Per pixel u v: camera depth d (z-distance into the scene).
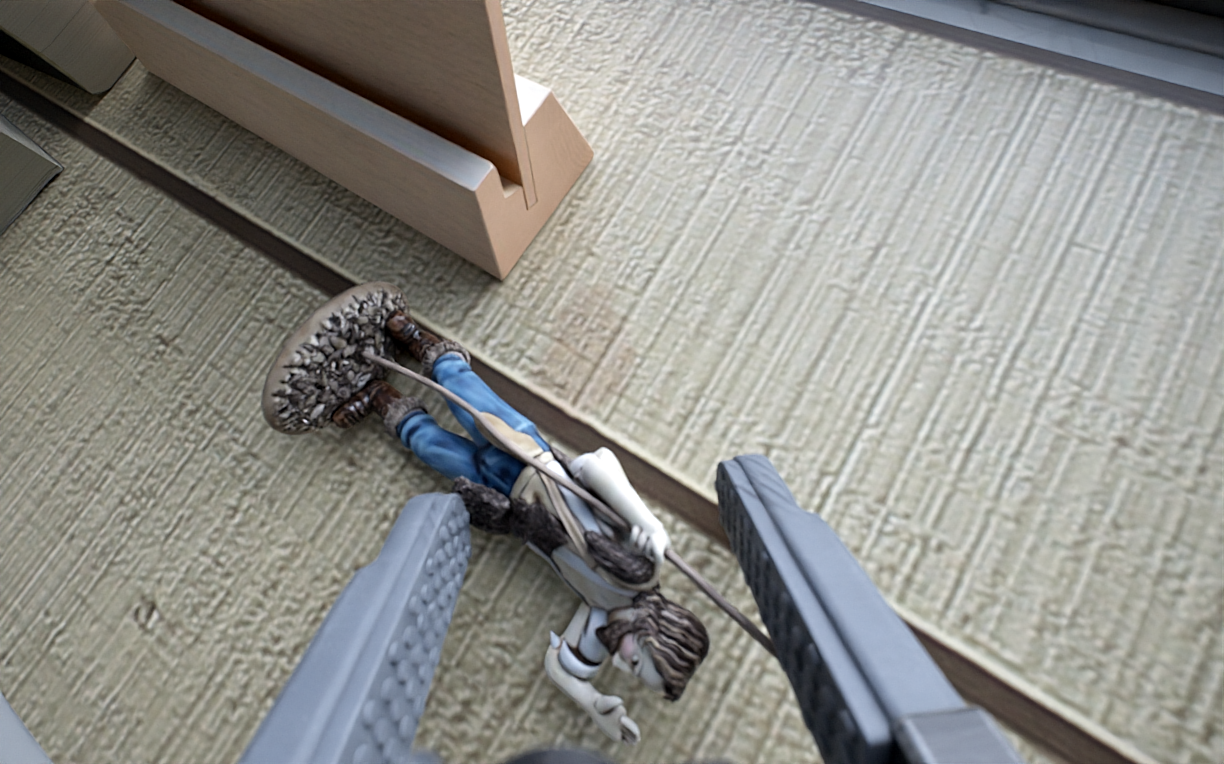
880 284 0.122
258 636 0.125
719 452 0.118
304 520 0.131
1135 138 0.122
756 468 0.093
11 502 0.149
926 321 0.118
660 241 0.136
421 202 0.132
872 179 0.130
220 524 0.135
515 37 0.166
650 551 0.085
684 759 0.102
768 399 0.119
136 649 0.129
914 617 0.102
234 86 0.150
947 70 0.135
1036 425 0.108
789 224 0.131
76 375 0.158
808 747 0.099
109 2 0.160
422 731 0.112
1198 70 0.126
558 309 0.136
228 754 0.118
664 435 0.121
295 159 0.168
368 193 0.151
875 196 0.129
